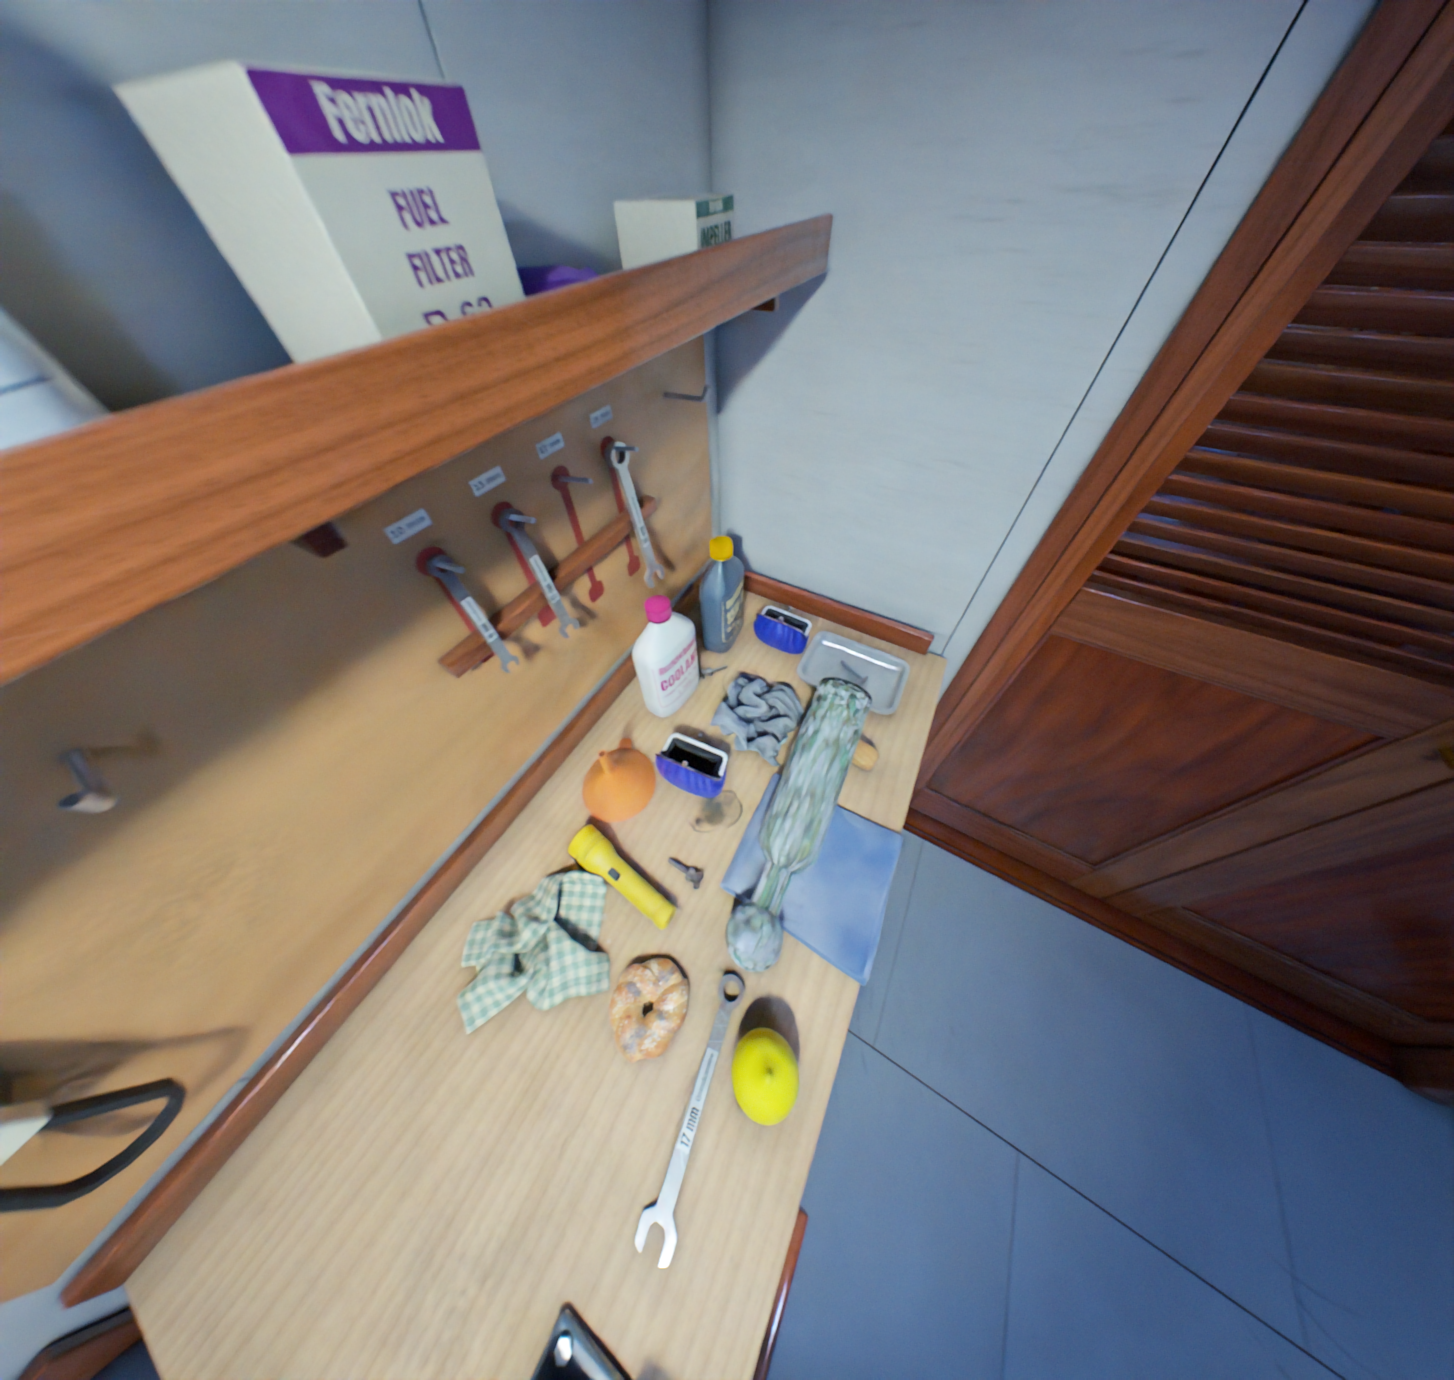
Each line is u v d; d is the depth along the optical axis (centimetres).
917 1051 112.1
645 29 43.5
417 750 48.1
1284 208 38.7
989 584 76.4
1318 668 66.8
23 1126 27.8
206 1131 43.2
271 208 19.7
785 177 55.0
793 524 89.2
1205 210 41.4
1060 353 52.8
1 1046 28.4
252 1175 44.5
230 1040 41.3
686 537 84.3
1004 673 96.4
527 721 62.5
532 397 25.7
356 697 40.3
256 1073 45.9
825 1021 51.0
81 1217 35.7
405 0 28.7
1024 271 49.8
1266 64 35.5
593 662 71.7
